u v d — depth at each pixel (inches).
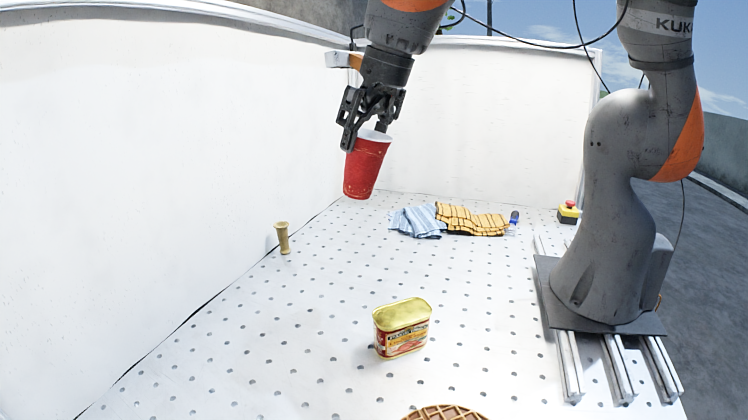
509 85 39.12
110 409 12.34
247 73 25.22
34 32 7.32
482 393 16.30
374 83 15.70
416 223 36.23
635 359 15.90
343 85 44.38
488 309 23.45
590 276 19.44
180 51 17.69
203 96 20.82
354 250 33.15
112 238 14.98
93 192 13.39
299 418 14.67
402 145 48.19
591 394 14.34
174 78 17.91
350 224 39.46
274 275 28.49
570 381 14.56
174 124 18.90
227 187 25.24
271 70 28.45
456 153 45.93
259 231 30.64
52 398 9.47
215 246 24.63
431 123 45.44
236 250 27.24
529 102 39.11
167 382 15.60
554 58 35.13
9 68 6.62
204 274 23.68
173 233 20.29
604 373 15.58
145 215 17.57
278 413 14.86
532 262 29.75
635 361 15.81
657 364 14.09
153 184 18.04
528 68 37.24
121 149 15.00
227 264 26.19
